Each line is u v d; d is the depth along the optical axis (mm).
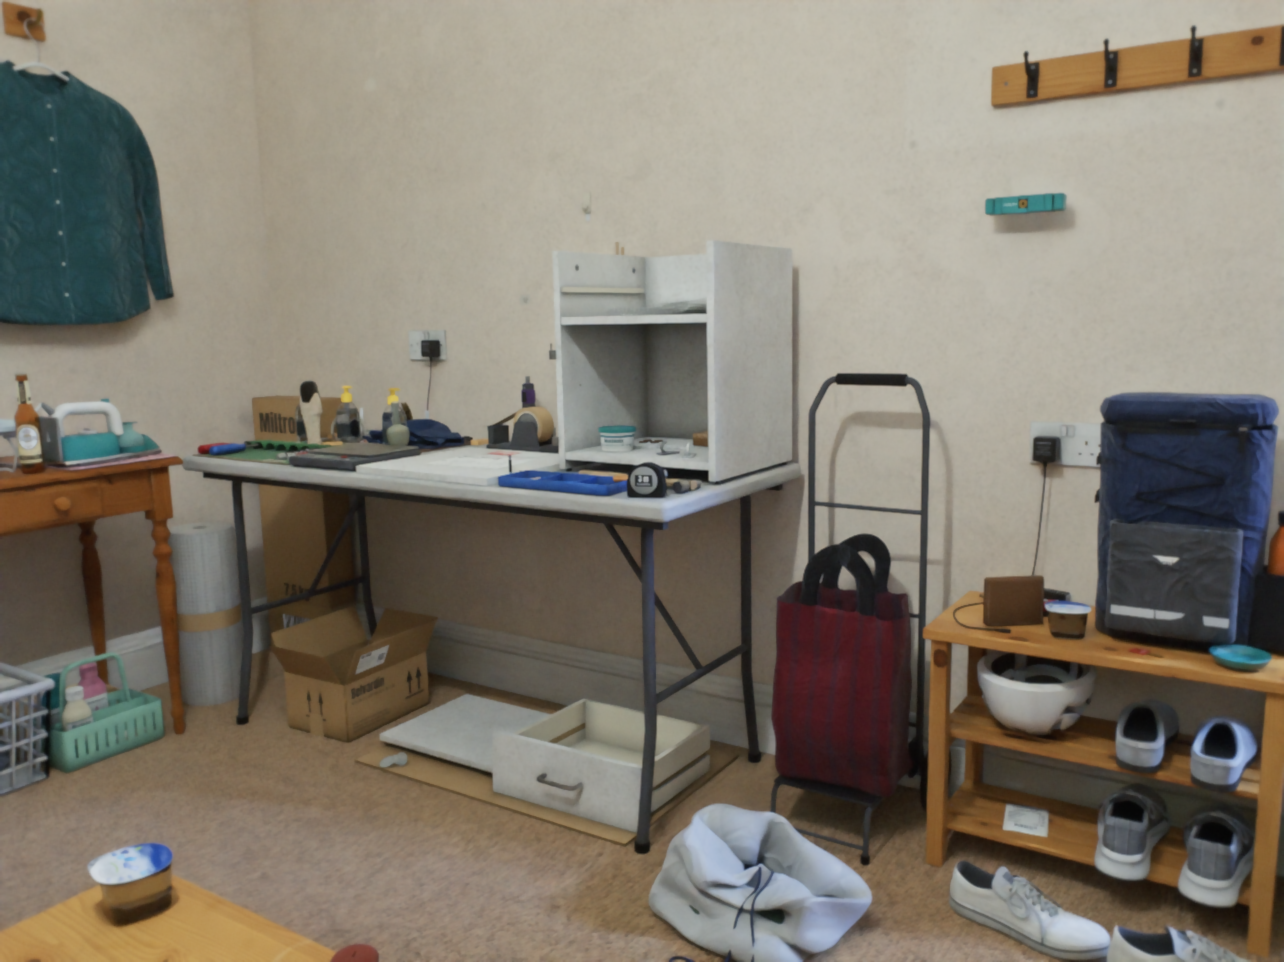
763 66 2297
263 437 3234
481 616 3017
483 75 2735
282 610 3304
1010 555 2147
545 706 2848
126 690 2668
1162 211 1906
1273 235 1816
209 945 1029
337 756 2546
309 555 3199
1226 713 1964
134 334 2970
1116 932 1627
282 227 3262
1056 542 2092
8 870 2039
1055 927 1708
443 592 3090
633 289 2416
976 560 2188
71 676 2861
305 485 2473
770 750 2510
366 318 3109
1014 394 2097
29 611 2775
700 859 1778
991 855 2023
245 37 3206
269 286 3337
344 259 3126
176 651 2669
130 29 2900
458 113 2800
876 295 2228
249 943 1031
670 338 2453
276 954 1012
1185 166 1875
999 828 1975
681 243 2475
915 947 1735
